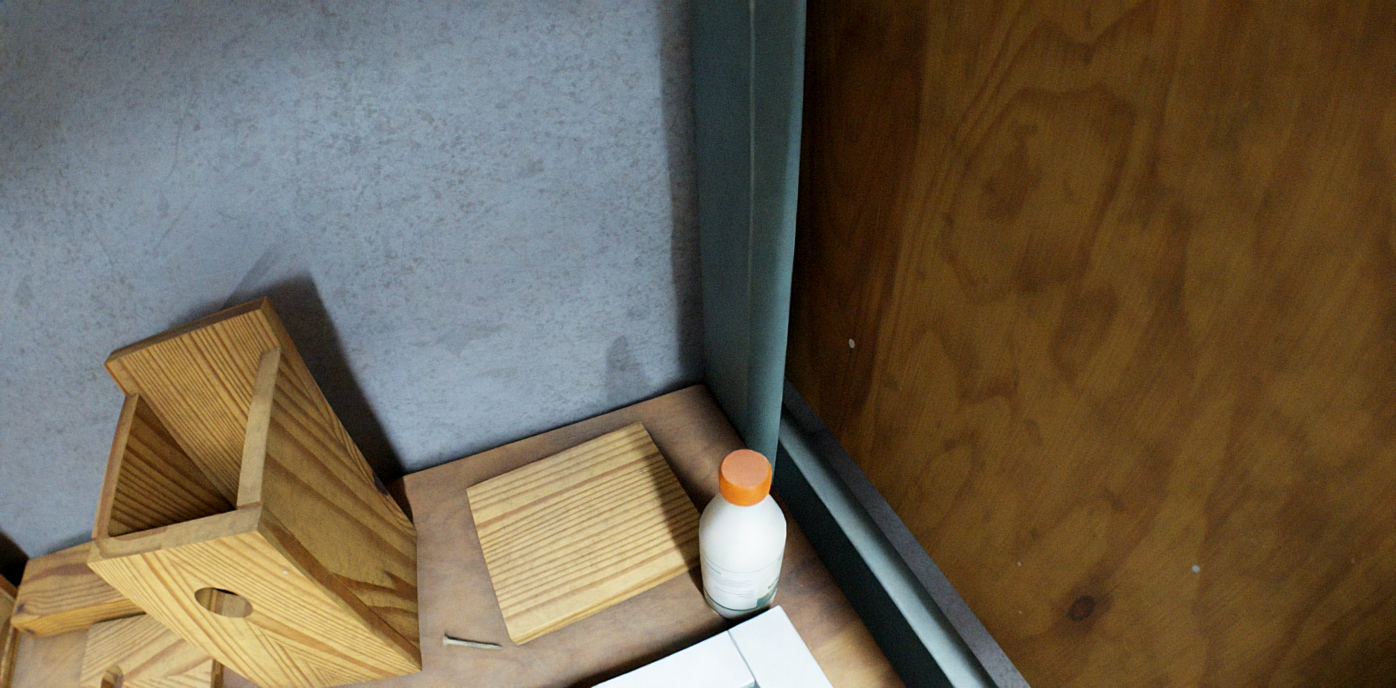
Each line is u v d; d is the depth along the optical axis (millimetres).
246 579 211
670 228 466
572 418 552
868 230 333
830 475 479
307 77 273
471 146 354
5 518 270
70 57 168
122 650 265
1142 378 180
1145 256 166
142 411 234
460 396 477
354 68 285
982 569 308
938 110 245
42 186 196
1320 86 83
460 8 294
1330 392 103
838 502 456
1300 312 111
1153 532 184
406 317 408
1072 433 222
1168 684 175
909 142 273
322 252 346
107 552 170
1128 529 197
